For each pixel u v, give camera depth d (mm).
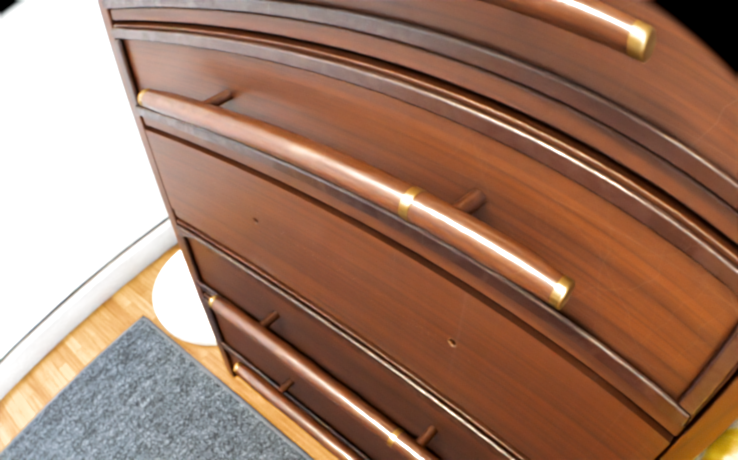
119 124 759
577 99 174
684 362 243
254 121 303
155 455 880
